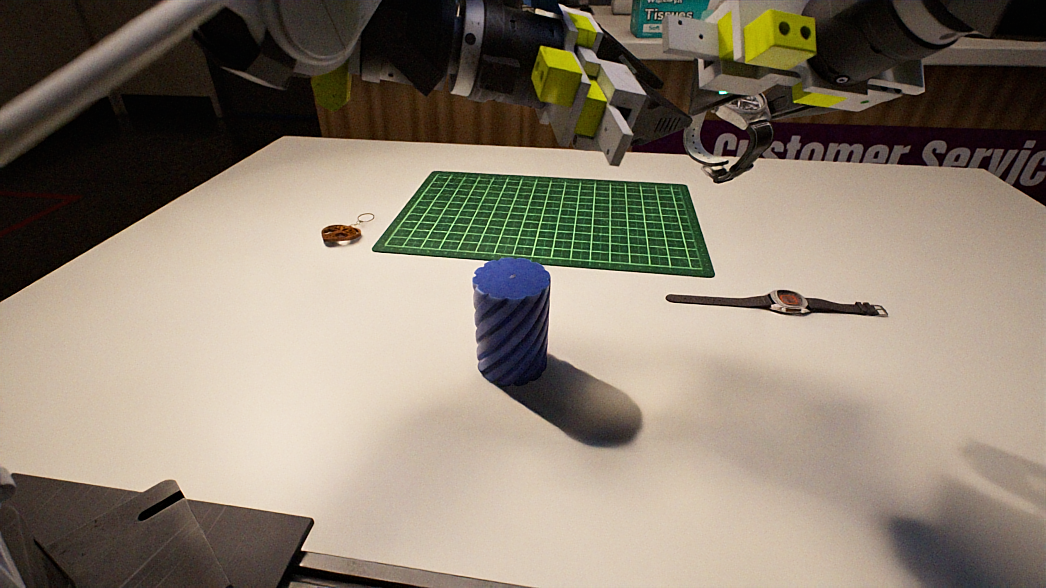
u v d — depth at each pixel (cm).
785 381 49.5
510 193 86.6
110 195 271.4
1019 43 100.9
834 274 65.5
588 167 97.2
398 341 54.8
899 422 45.2
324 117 125.9
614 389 48.8
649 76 39.6
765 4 29.5
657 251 70.1
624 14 144.0
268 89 383.2
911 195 85.8
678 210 80.8
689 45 30.1
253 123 380.3
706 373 50.5
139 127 373.2
